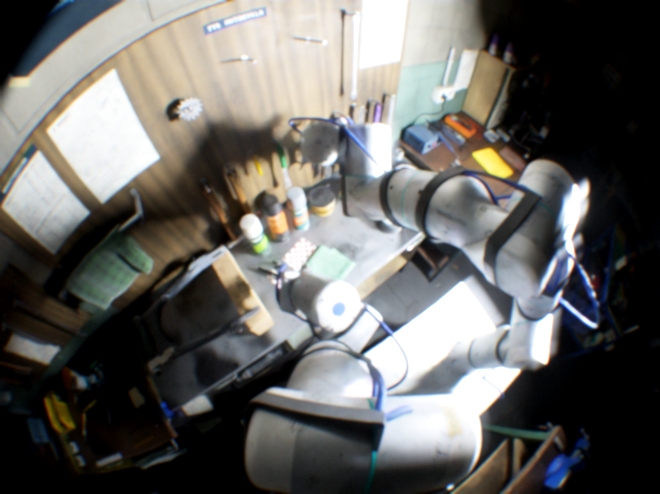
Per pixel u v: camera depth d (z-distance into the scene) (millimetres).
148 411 637
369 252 956
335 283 474
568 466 322
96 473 414
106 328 741
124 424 582
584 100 1961
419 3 564
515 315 501
